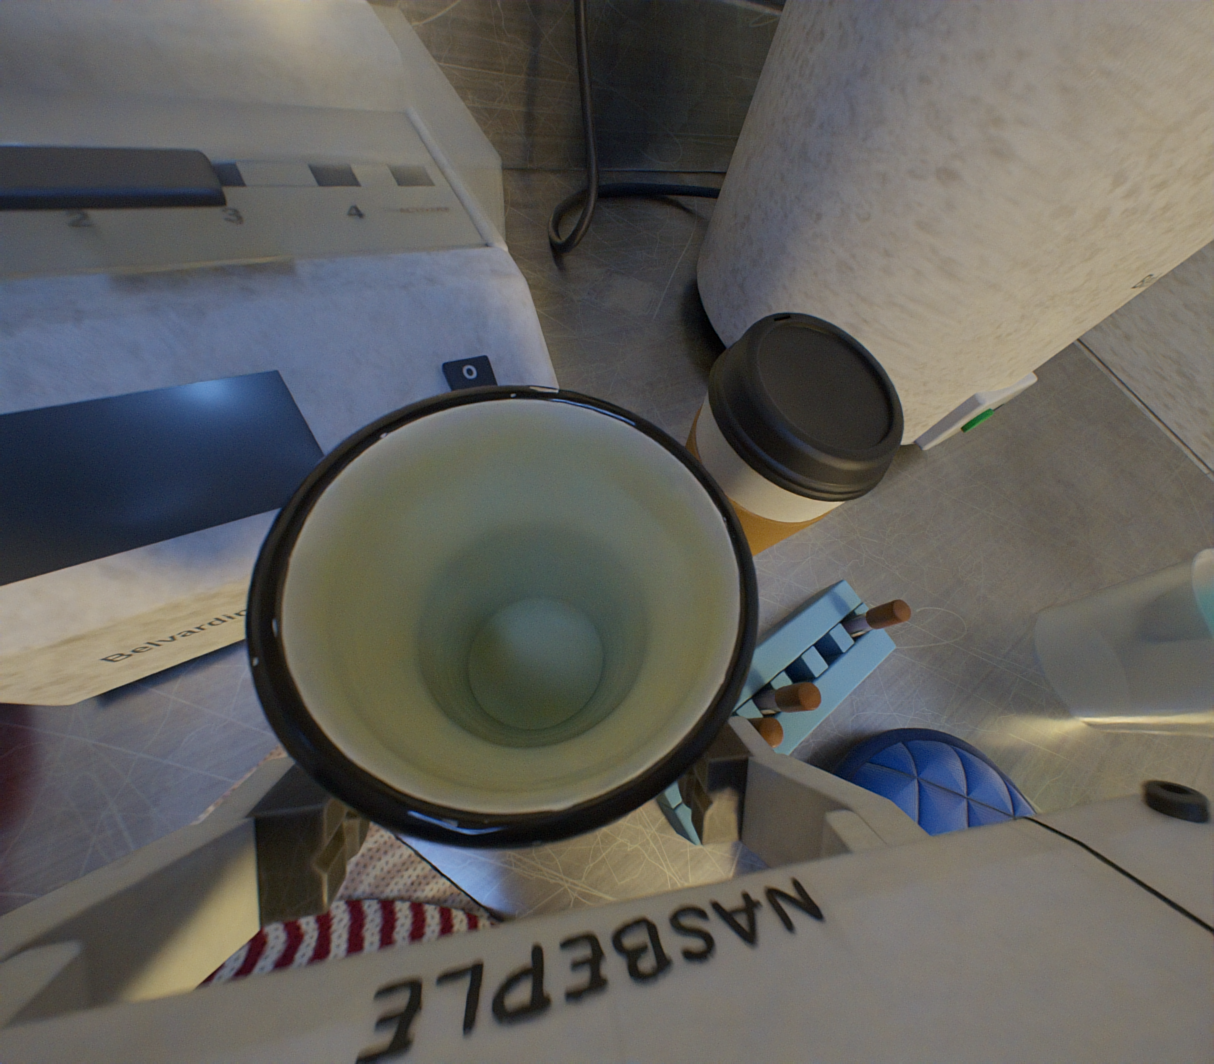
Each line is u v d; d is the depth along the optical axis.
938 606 0.245
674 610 0.106
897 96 0.149
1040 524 0.306
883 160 0.161
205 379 0.104
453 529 0.102
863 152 0.164
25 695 0.111
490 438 0.089
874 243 0.179
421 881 0.133
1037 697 0.238
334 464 0.067
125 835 0.121
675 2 0.267
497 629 0.164
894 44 0.144
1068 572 0.292
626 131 0.316
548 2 0.239
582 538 0.125
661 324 0.277
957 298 0.182
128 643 0.114
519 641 0.166
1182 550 0.347
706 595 0.092
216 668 0.141
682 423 0.247
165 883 0.050
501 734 0.119
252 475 0.112
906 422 0.248
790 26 0.178
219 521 0.111
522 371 0.143
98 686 0.123
